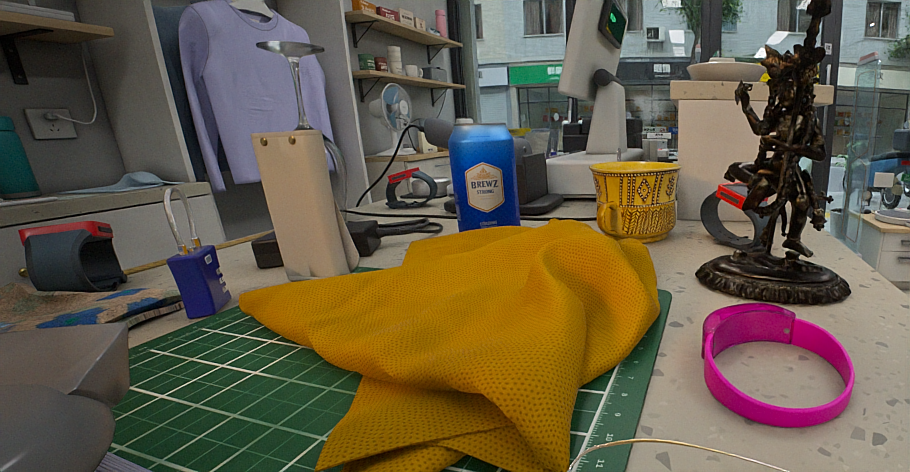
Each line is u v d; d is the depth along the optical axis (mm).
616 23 673
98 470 61
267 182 248
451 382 129
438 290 247
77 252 213
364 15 1732
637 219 371
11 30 701
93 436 54
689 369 185
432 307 216
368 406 139
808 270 270
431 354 157
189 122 1055
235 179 1113
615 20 661
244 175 1125
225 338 188
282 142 240
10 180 731
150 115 938
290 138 238
